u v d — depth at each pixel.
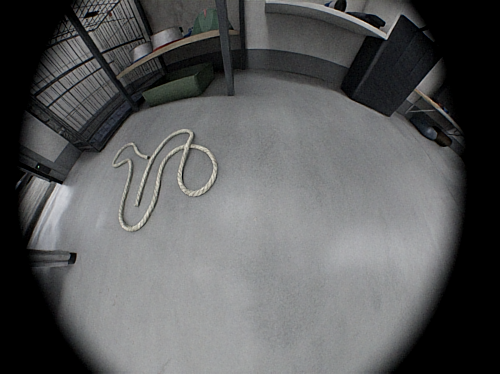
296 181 0.207
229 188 0.209
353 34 0.273
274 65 0.564
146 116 0.416
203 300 0.122
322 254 0.140
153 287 0.125
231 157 0.243
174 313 0.109
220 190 0.208
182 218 0.185
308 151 0.241
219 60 0.581
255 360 0.077
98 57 0.189
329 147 0.246
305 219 0.171
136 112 0.476
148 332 0.087
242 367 0.072
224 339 0.094
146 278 0.131
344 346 0.064
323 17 0.236
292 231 0.165
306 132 0.274
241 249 0.158
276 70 0.583
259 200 0.194
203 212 0.189
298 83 0.465
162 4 0.276
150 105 0.453
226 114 0.329
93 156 0.341
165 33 0.226
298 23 0.339
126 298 0.107
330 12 0.175
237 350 0.086
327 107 0.349
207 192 0.207
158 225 0.178
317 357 0.066
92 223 0.173
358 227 0.148
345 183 0.195
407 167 0.194
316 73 0.527
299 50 0.451
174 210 0.192
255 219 0.179
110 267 0.129
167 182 0.224
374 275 0.102
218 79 0.525
